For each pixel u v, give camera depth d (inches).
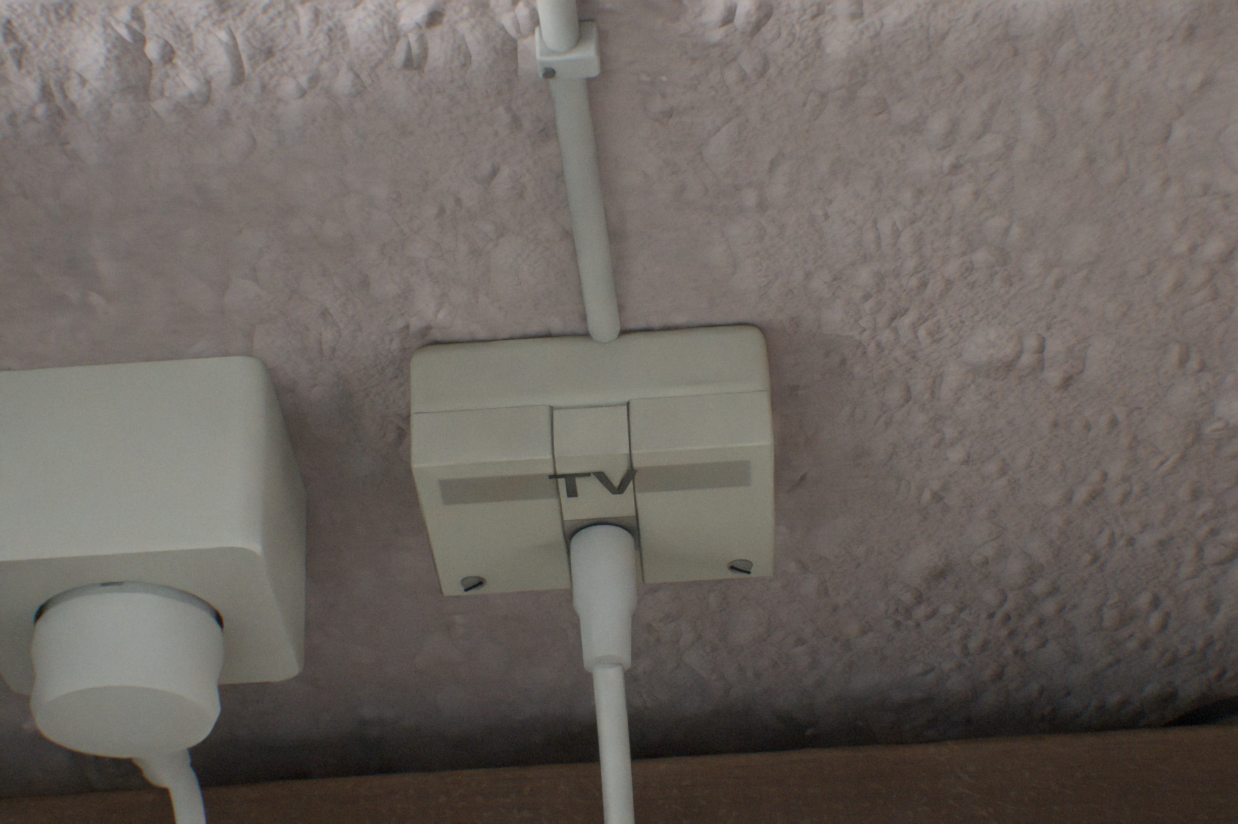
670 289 22.82
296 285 22.54
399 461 25.04
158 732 23.29
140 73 20.11
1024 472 25.70
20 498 22.84
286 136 20.83
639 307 23.04
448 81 20.34
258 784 28.89
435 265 22.38
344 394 24.01
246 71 20.14
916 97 20.74
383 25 19.76
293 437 24.60
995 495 26.05
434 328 23.18
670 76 20.40
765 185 21.63
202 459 22.93
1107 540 26.91
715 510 23.57
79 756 30.20
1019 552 27.05
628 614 23.38
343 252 22.17
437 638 28.12
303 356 23.46
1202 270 22.92
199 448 22.98
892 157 21.38
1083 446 25.33
